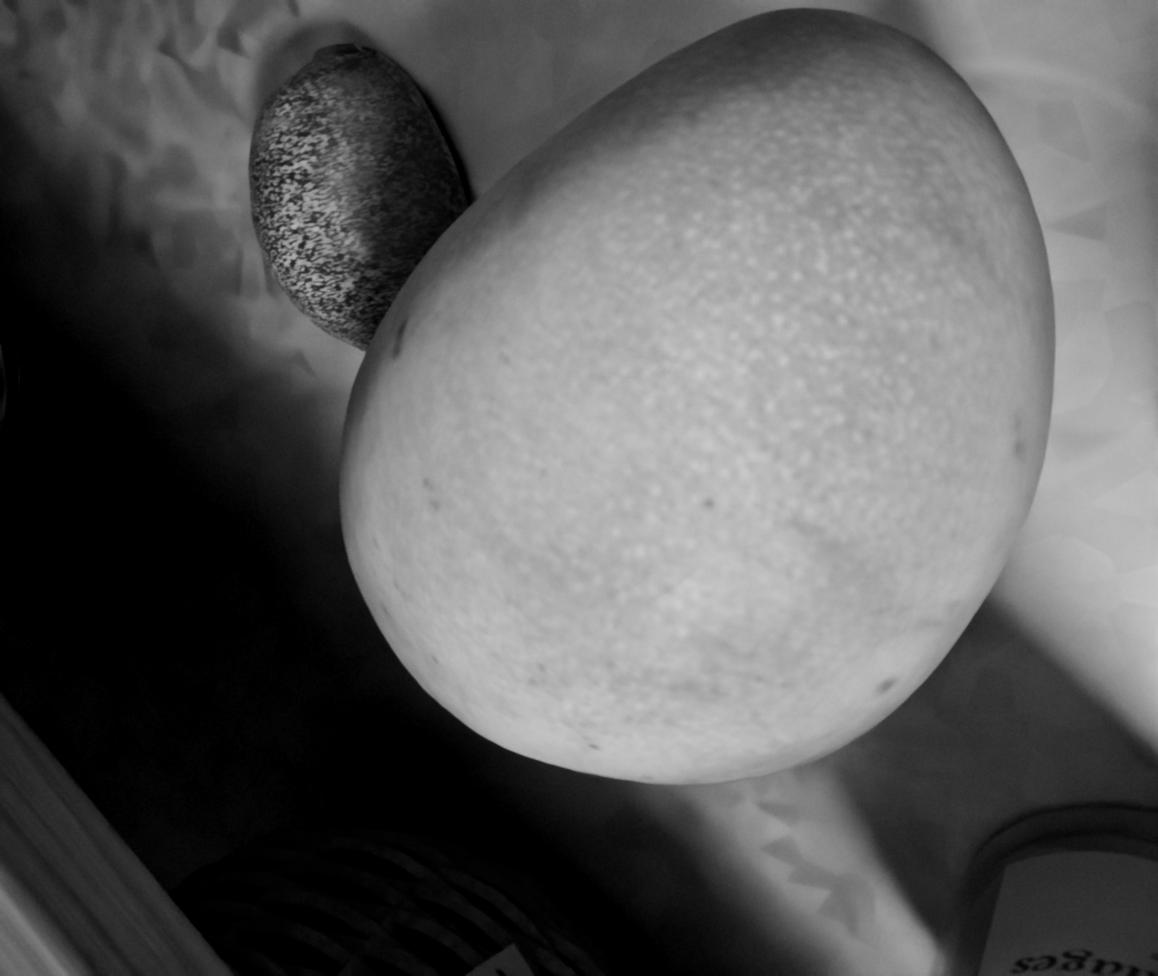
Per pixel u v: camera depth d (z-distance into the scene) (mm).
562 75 309
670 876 340
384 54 329
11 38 382
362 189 302
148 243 375
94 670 421
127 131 370
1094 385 271
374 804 380
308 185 303
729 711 209
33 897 210
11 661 438
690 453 195
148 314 380
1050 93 263
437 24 320
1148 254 261
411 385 224
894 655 212
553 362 204
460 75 320
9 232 398
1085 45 259
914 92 210
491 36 315
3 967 212
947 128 209
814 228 196
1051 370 219
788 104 205
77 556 414
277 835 340
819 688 209
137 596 406
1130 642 278
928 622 211
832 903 321
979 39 267
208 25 351
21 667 436
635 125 214
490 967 289
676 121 210
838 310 195
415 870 316
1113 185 261
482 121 320
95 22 367
